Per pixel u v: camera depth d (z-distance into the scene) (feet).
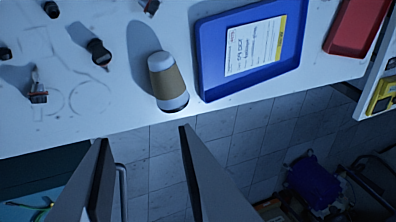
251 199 8.812
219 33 1.976
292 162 8.784
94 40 1.615
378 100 3.521
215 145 6.793
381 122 10.281
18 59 1.509
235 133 6.895
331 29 2.450
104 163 0.295
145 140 5.752
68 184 0.261
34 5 1.416
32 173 2.053
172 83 1.787
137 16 1.677
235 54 2.121
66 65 1.639
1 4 1.344
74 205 0.236
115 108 1.921
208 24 1.902
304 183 8.180
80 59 1.657
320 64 2.650
